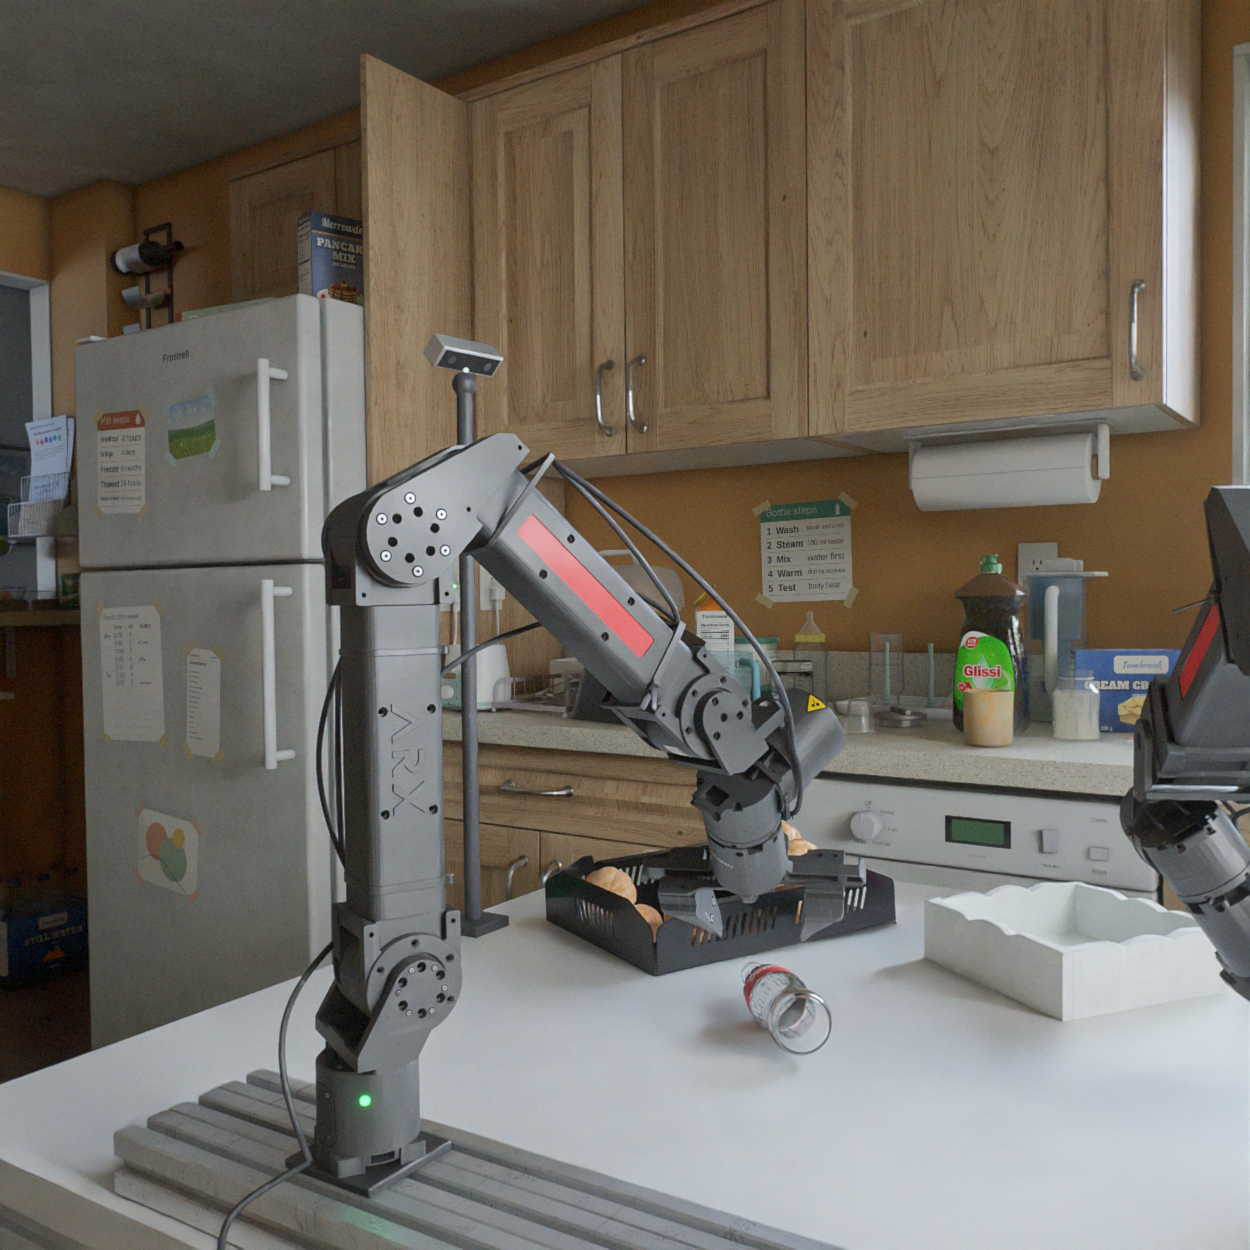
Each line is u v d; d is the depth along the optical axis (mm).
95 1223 737
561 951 1243
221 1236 630
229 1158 720
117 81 2899
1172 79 1727
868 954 1221
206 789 2305
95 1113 863
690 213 2136
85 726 2541
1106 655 1771
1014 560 2138
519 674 2586
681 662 787
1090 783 1466
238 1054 972
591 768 1952
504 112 2376
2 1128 841
